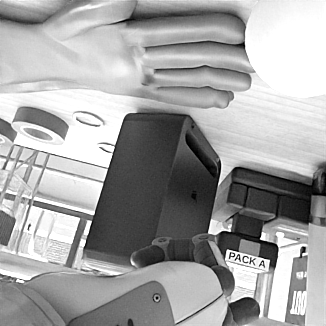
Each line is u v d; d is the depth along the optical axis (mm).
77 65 291
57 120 441
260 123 342
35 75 326
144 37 241
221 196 476
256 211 434
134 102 362
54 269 593
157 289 151
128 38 248
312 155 379
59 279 141
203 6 225
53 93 385
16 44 282
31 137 474
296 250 3093
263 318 607
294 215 436
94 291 141
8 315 110
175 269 161
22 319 110
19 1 261
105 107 387
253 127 352
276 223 459
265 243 446
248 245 441
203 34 229
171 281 156
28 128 465
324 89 180
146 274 156
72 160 3136
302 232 470
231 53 243
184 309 154
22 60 303
